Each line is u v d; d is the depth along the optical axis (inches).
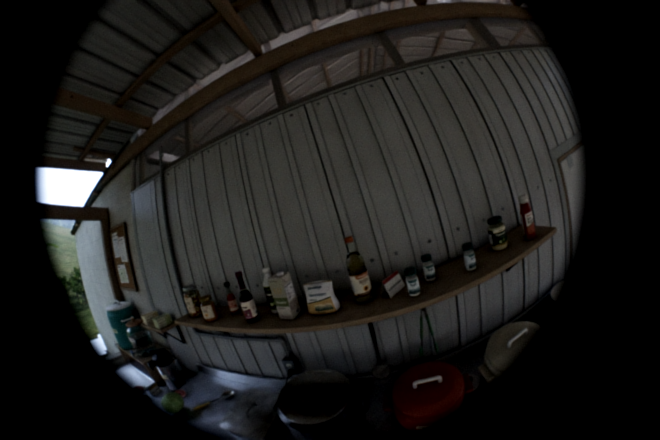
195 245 39.49
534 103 24.39
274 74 40.82
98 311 56.89
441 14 30.42
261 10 32.89
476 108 28.65
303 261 33.04
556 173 21.26
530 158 24.15
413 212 29.69
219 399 23.58
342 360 28.11
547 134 22.86
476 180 27.36
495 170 26.45
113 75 28.79
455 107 29.58
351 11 72.76
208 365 34.57
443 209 28.15
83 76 22.14
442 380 14.31
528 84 25.04
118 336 30.99
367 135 33.42
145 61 31.67
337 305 24.67
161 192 43.16
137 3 17.68
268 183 36.48
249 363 32.22
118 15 17.11
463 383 11.90
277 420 17.76
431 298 18.88
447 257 26.98
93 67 22.58
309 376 22.09
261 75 43.85
